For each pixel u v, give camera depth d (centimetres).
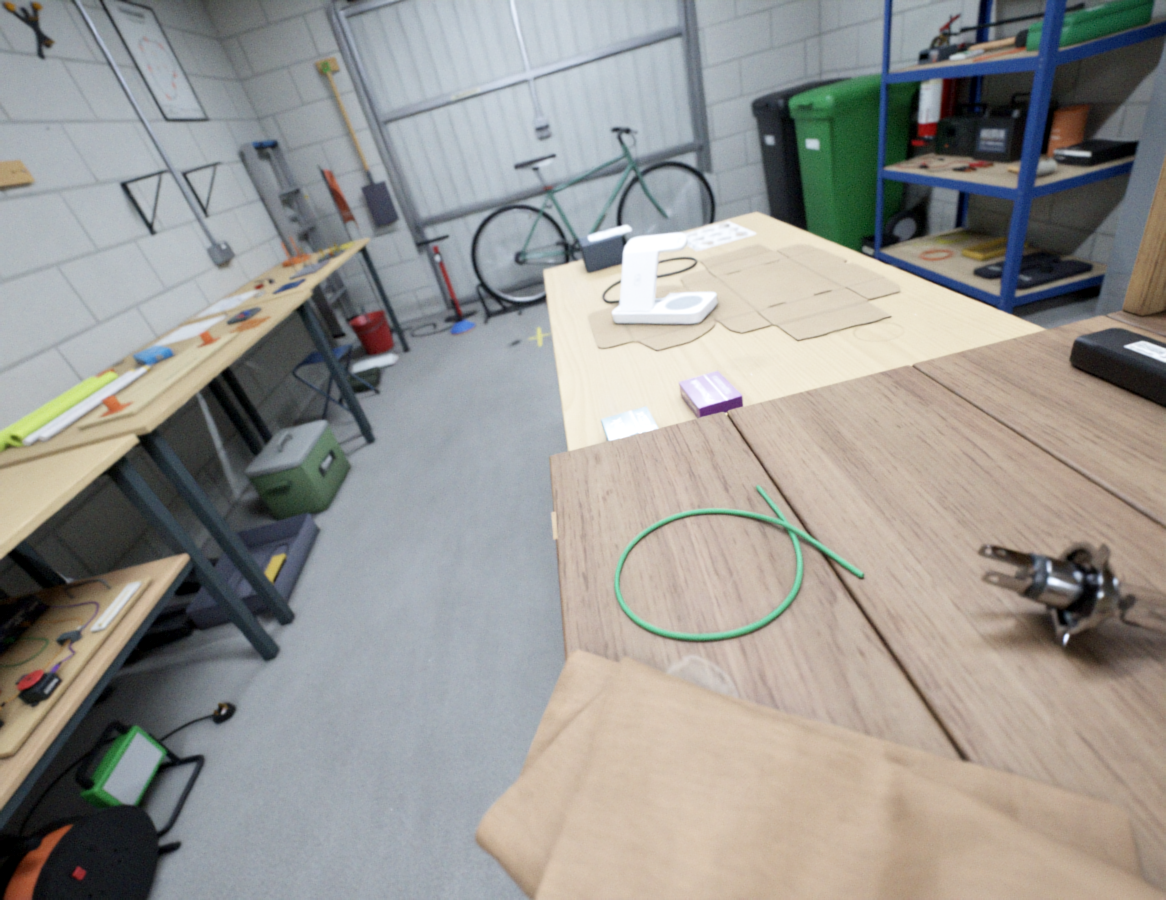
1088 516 29.9
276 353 316.2
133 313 220.7
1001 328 74.0
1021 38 195.9
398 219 397.8
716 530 36.0
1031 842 16.9
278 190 368.9
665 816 20.8
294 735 137.4
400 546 192.4
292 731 138.6
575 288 139.0
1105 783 20.2
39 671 104.6
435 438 255.8
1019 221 194.5
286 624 172.7
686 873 19.2
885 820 20.2
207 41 327.9
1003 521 31.0
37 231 188.4
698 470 41.7
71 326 192.1
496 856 22.6
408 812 114.5
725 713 23.6
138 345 219.1
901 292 90.8
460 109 375.6
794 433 42.7
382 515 211.9
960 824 18.1
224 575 197.8
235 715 147.4
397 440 263.9
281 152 364.3
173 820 125.1
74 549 173.4
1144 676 22.8
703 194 412.4
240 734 141.7
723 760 22.0
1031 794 20.1
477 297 438.7
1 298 170.8
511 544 178.5
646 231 424.8
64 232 198.8
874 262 104.6
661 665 28.7
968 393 41.5
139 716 155.6
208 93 314.7
